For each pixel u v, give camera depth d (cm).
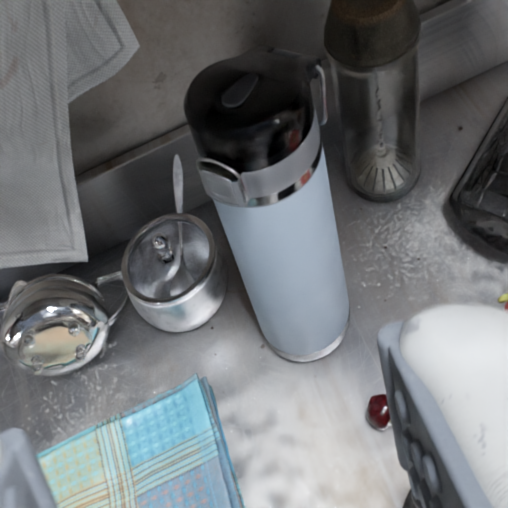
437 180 64.7
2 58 33.6
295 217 43.3
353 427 54.3
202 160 39.8
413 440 6.3
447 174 64.8
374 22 49.8
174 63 59.2
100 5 37.2
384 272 60.9
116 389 61.2
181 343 62.1
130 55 40.1
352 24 50.3
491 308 6.5
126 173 63.6
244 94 39.1
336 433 54.4
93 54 39.0
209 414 55.8
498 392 5.4
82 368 63.2
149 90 60.3
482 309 6.5
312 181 42.4
